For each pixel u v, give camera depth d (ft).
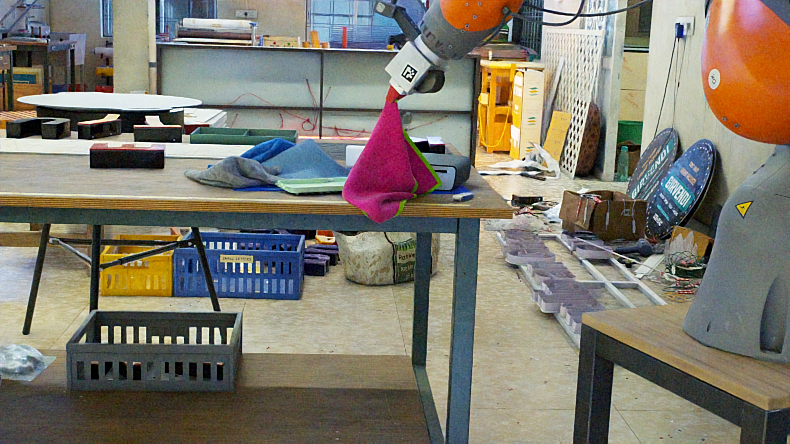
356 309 13.329
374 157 5.999
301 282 14.368
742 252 4.531
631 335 4.730
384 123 6.030
